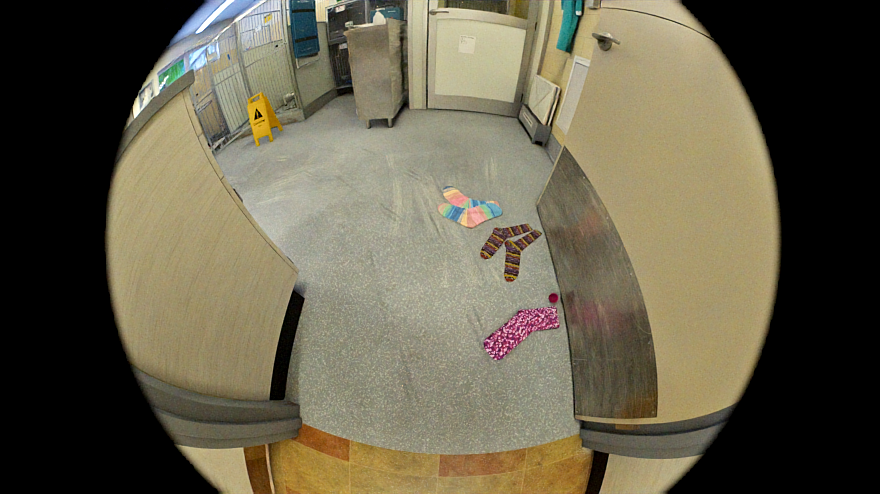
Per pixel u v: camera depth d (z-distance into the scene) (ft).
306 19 3.380
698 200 0.638
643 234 1.250
